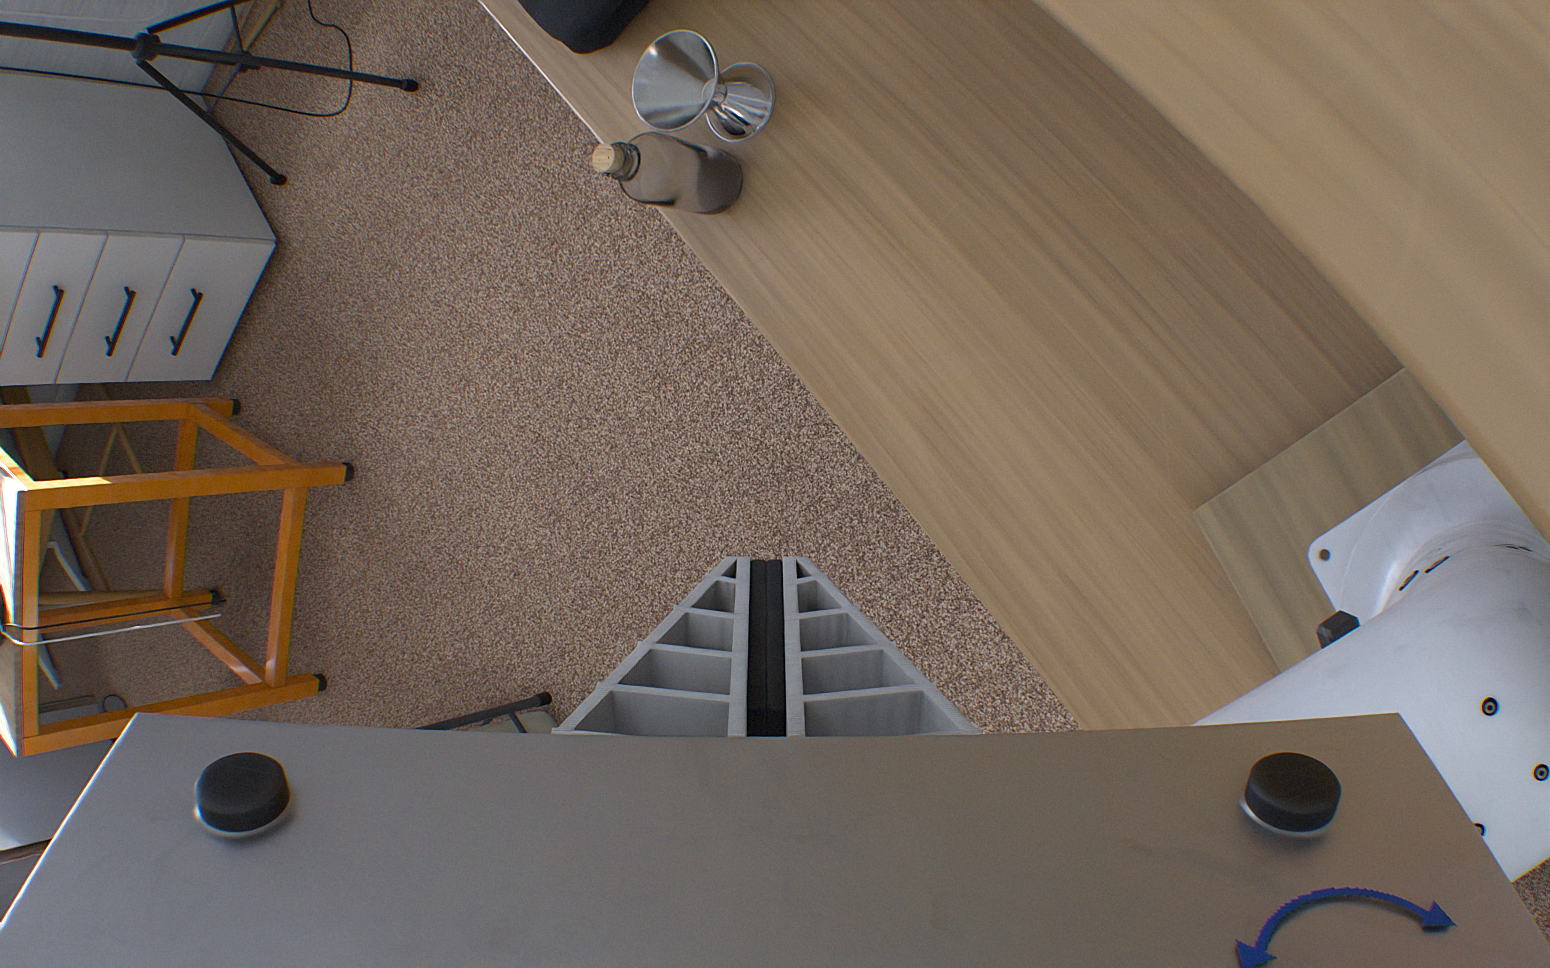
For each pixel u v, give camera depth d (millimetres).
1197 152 535
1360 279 120
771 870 64
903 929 59
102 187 1981
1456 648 240
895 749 73
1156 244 551
